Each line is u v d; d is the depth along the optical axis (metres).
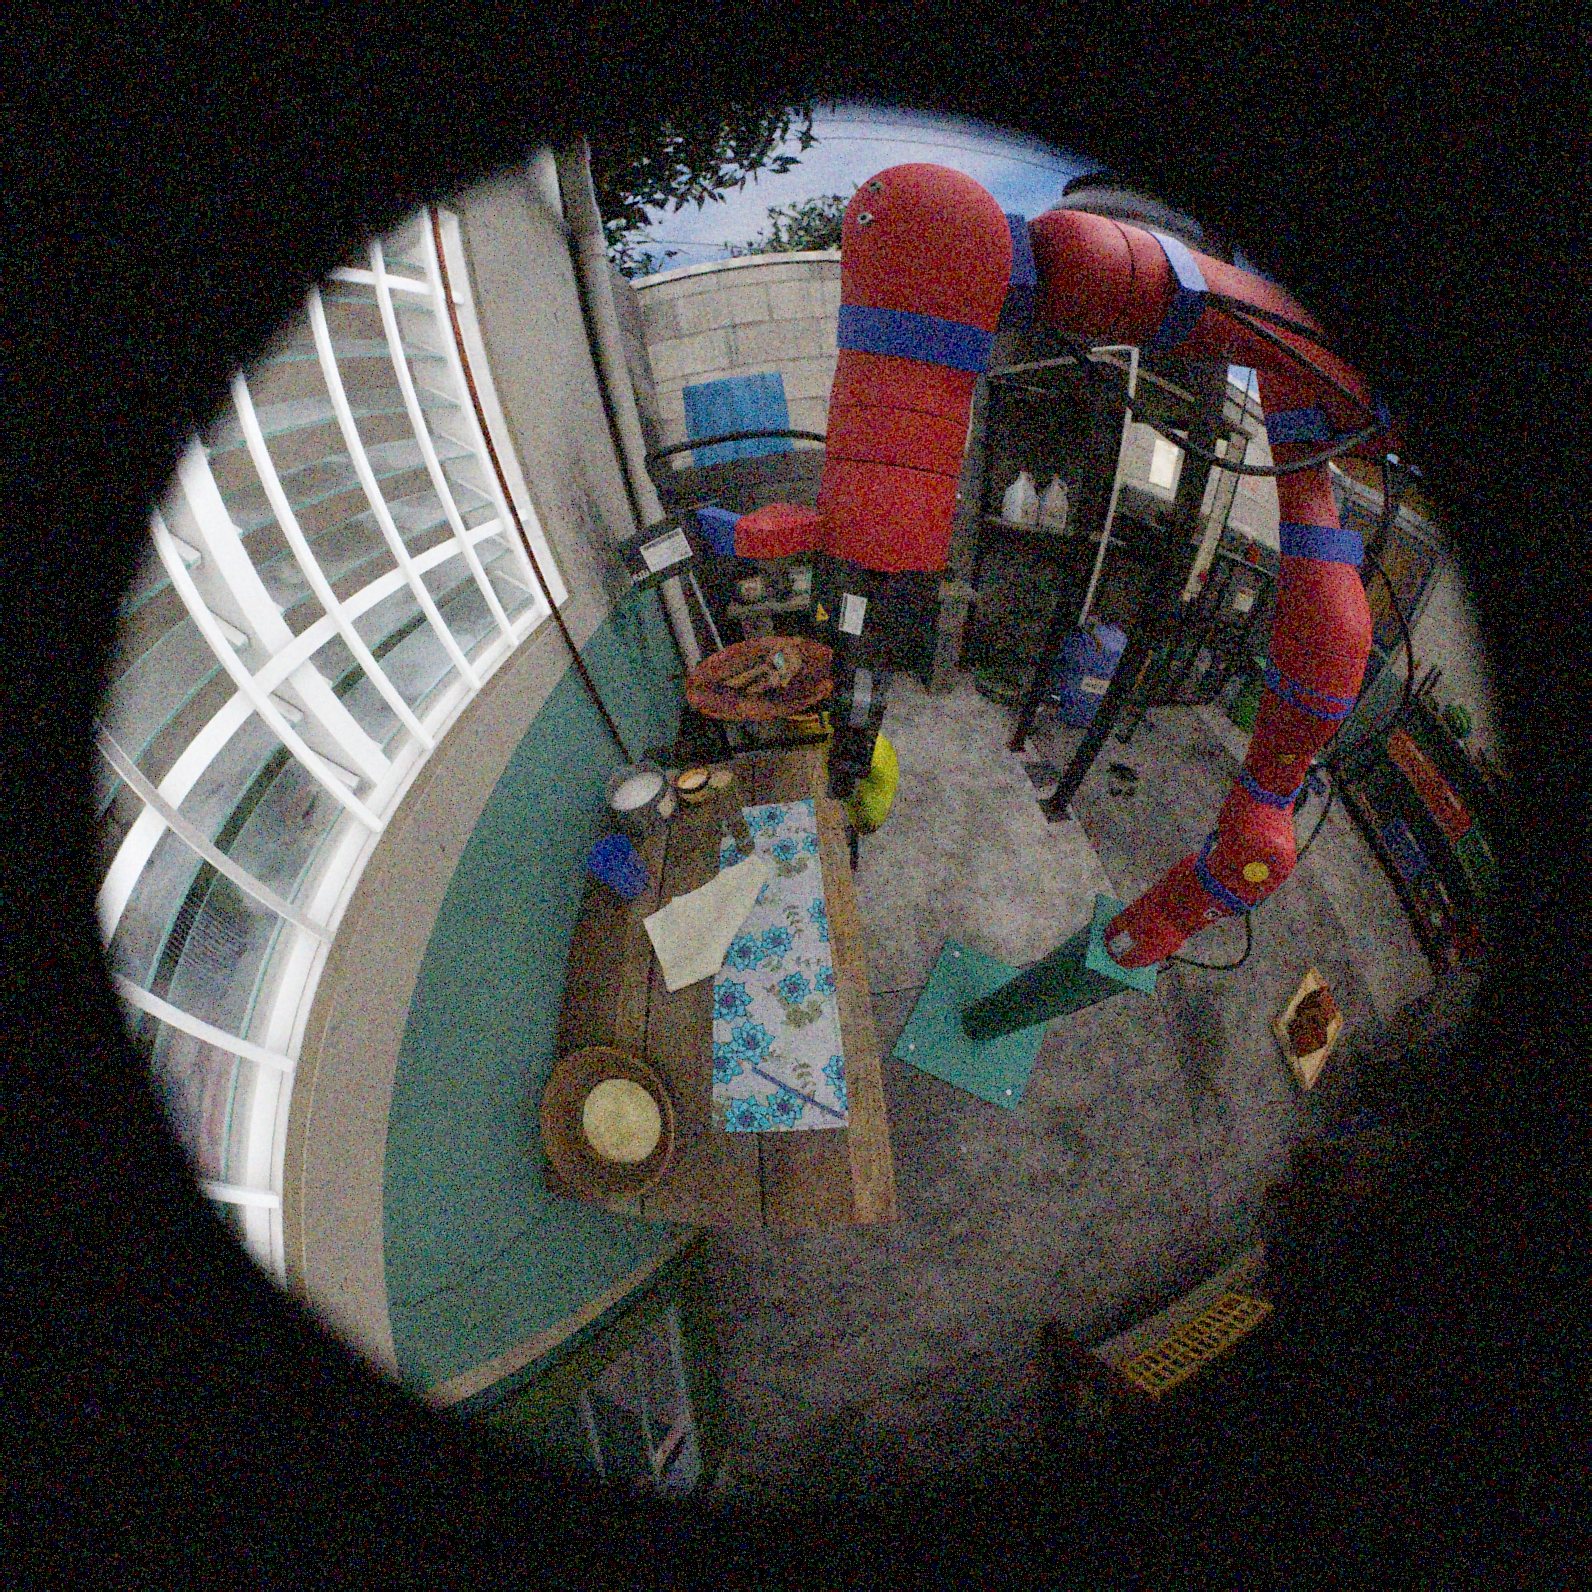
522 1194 0.286
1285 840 0.191
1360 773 1.121
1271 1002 0.782
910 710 2.101
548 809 0.587
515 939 0.457
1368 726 0.988
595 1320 0.240
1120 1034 0.940
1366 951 0.634
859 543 0.157
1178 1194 0.509
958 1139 0.854
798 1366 0.393
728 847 0.683
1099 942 0.472
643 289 0.640
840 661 0.227
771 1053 0.459
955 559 1.799
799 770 0.788
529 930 0.492
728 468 1.395
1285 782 0.205
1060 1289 0.440
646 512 0.971
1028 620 2.080
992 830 1.547
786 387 1.107
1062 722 1.946
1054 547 1.685
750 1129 0.394
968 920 1.314
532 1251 0.240
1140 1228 0.487
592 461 0.674
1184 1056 0.813
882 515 0.144
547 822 0.581
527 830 0.525
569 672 0.671
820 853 0.658
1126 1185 0.608
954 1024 1.080
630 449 0.803
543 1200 0.313
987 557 1.777
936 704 2.119
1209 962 0.990
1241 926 1.028
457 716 0.395
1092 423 0.670
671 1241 0.551
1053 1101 0.864
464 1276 0.133
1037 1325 0.371
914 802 1.686
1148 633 0.837
